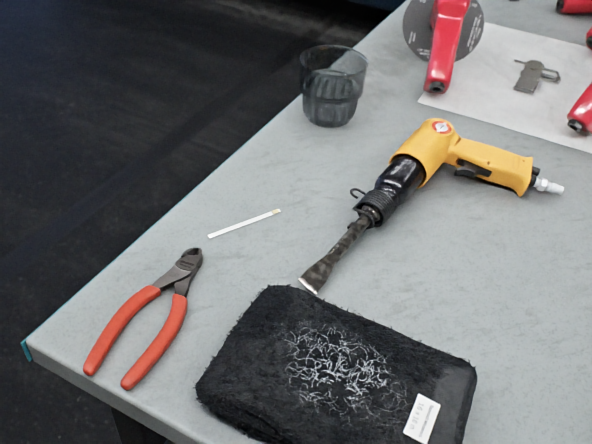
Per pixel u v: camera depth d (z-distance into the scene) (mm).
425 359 442
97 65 2632
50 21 2954
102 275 530
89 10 3086
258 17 3151
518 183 648
